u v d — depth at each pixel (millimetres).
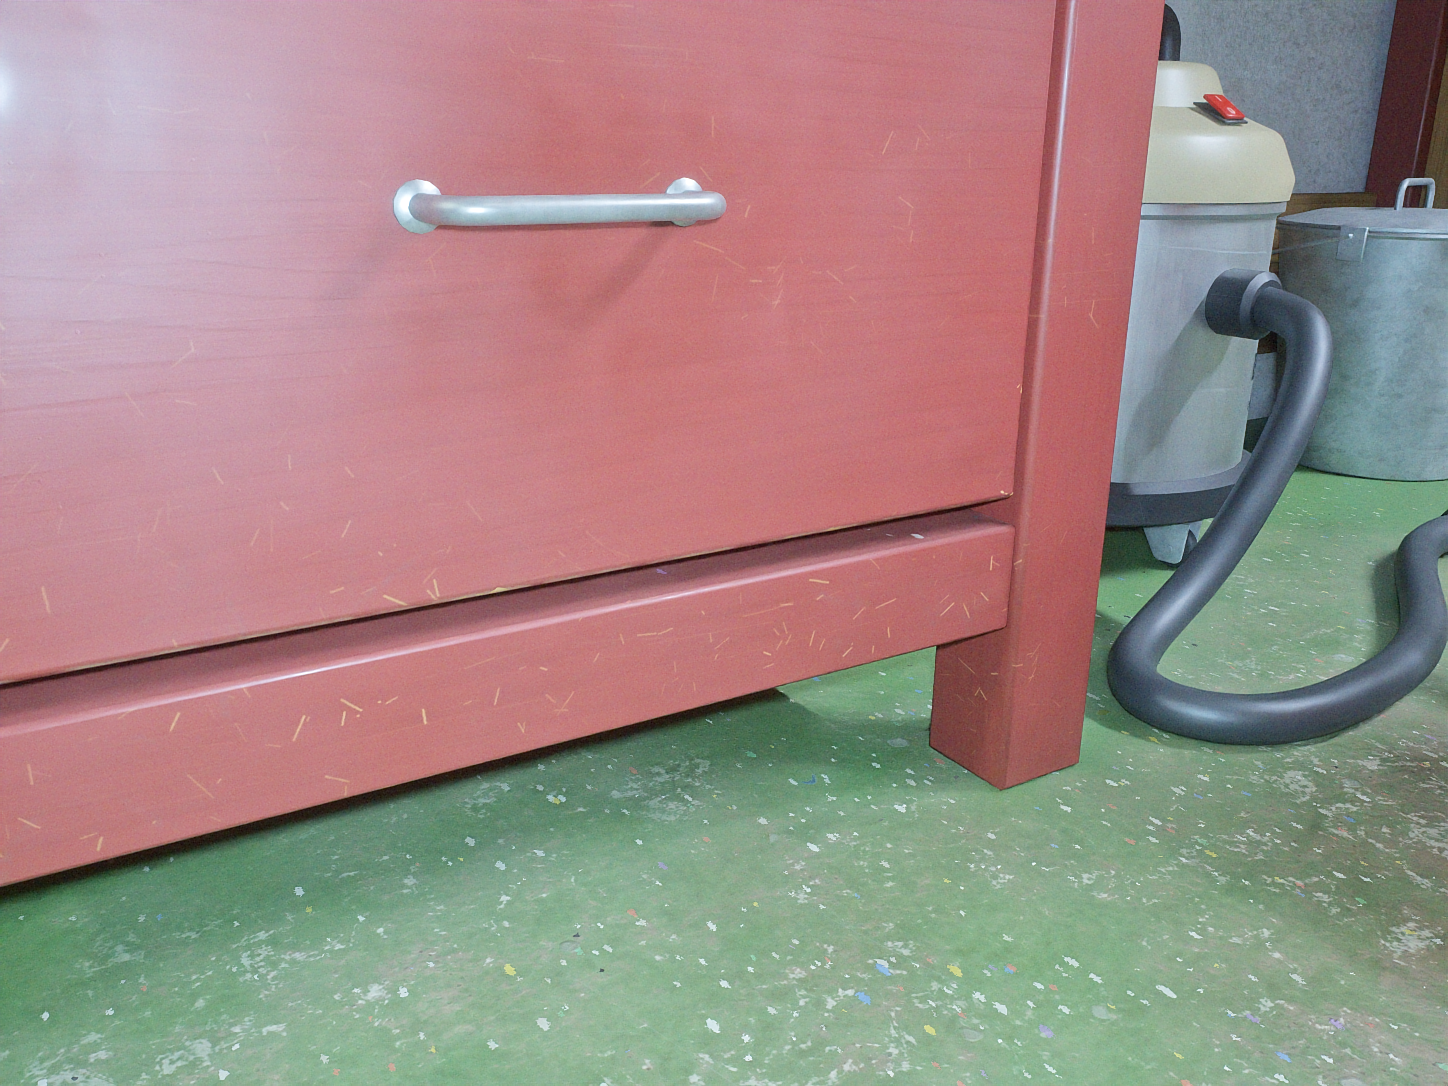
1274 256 1467
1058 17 574
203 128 395
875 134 532
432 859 625
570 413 492
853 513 585
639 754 735
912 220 556
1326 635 926
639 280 492
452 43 429
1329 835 656
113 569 417
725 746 746
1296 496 1298
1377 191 1613
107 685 447
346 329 436
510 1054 492
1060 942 565
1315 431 1393
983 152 567
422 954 552
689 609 550
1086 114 589
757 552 601
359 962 546
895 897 598
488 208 412
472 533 483
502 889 601
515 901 591
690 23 473
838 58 512
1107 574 1054
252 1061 487
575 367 487
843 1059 491
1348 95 1590
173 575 428
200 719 447
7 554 398
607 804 679
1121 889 606
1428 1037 507
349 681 474
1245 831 659
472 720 507
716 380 524
